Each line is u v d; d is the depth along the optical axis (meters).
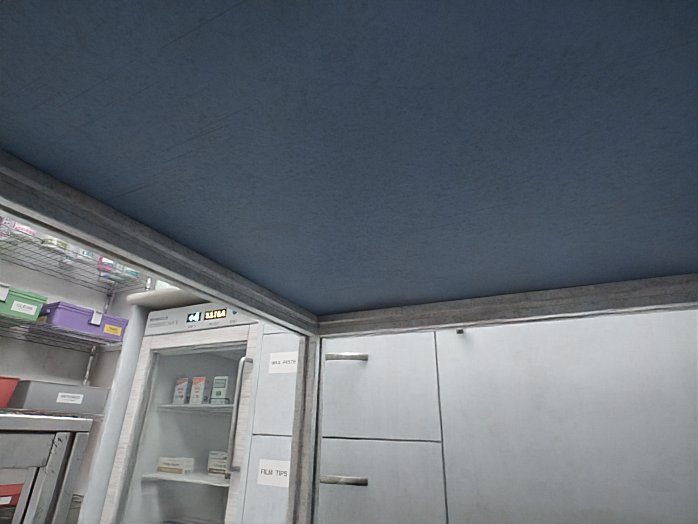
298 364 0.755
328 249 0.496
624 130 0.291
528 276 0.555
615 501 0.586
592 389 0.649
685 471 0.563
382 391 0.815
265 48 0.239
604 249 0.470
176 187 0.380
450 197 0.380
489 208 0.396
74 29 0.232
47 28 0.232
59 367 2.093
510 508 0.642
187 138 0.315
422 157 0.327
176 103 0.282
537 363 0.701
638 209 0.388
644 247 0.462
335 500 0.778
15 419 0.435
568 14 0.214
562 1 0.208
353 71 0.252
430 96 0.268
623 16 0.214
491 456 0.681
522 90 0.261
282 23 0.224
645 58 0.237
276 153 0.329
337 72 0.253
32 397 1.680
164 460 1.215
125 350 1.267
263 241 0.481
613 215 0.400
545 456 0.645
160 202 0.406
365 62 0.246
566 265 0.516
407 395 0.788
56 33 0.235
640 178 0.343
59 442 0.469
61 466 0.473
